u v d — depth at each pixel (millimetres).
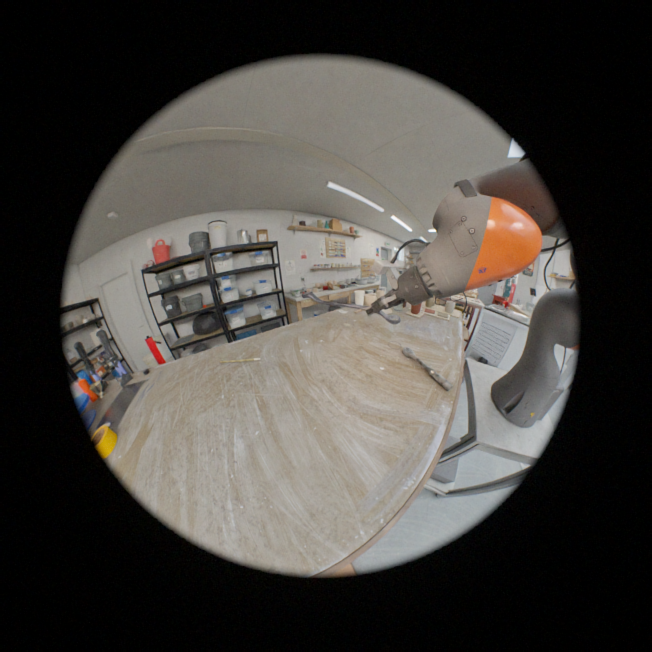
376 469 132
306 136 456
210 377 383
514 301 954
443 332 548
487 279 80
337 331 715
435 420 186
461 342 428
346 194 1504
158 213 579
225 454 148
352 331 699
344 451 182
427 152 388
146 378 263
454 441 333
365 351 519
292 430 236
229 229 1511
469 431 144
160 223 757
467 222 71
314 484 119
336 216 2447
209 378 377
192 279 1143
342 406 296
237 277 1844
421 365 369
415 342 519
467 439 130
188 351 1386
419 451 137
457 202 74
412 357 416
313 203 1789
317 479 128
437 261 133
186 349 1426
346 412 277
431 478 233
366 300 1072
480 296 3090
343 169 922
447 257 117
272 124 287
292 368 458
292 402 317
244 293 1989
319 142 532
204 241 1146
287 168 851
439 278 139
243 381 386
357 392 334
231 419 242
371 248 3524
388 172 861
